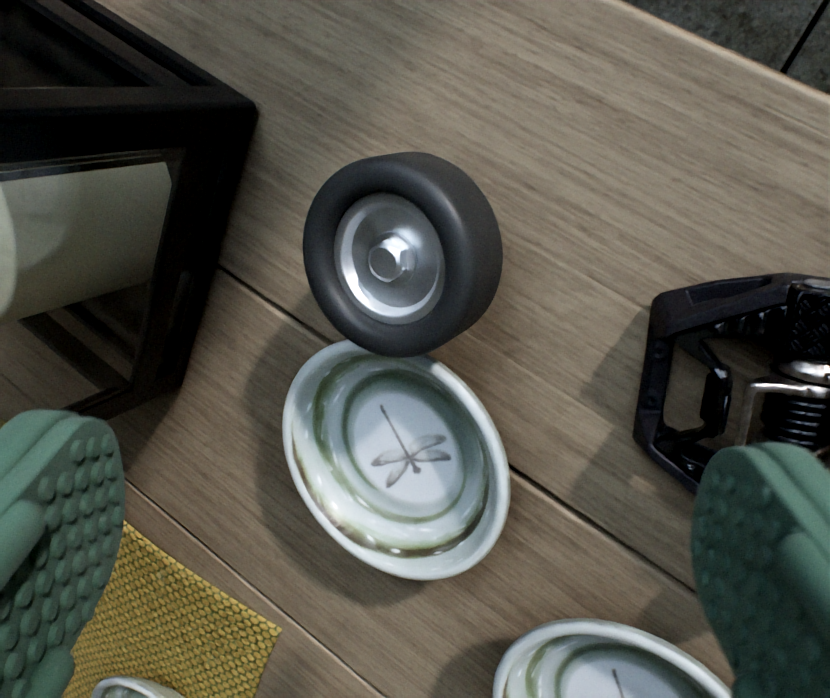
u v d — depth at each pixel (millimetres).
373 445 279
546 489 259
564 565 263
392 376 262
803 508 84
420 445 268
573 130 212
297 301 286
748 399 188
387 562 277
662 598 248
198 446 346
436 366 236
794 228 192
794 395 189
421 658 316
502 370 250
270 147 269
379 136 245
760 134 189
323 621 341
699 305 198
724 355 212
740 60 187
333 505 288
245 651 379
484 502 255
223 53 266
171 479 365
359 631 331
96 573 100
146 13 277
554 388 242
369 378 268
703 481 108
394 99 238
